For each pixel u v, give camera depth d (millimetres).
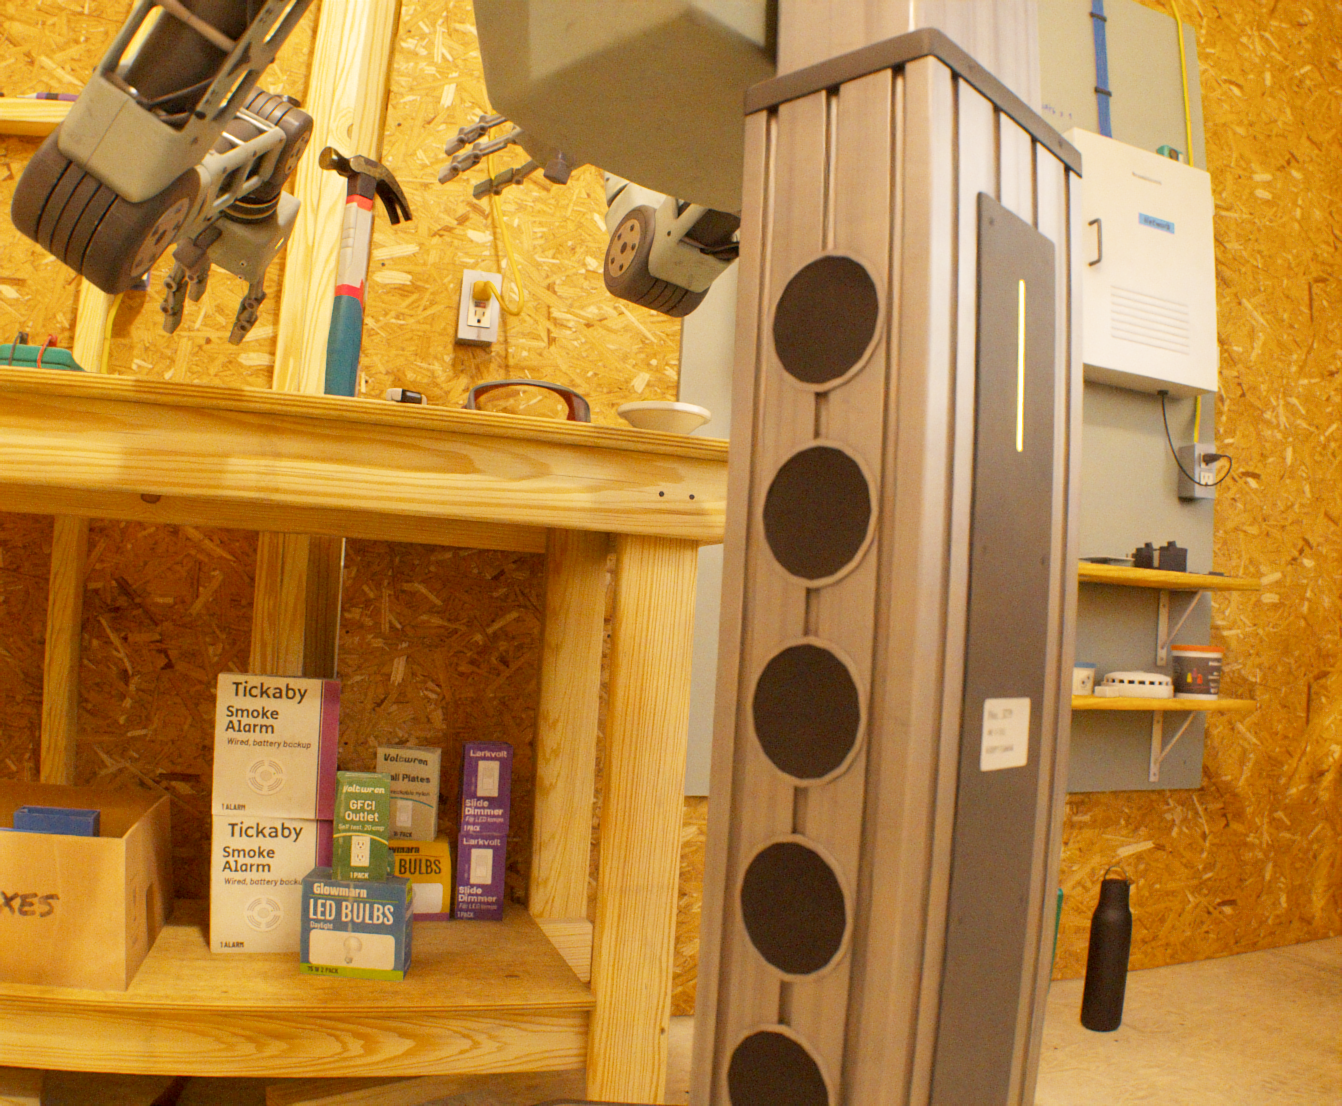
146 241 621
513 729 1693
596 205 1755
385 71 1749
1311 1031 1665
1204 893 2131
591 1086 1213
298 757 1292
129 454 1036
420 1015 1184
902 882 438
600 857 1241
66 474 1016
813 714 475
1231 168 2215
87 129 573
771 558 498
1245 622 2178
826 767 468
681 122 646
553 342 1727
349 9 1644
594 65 580
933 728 460
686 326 1779
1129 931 1729
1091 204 1926
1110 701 1825
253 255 965
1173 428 2102
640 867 1230
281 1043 1135
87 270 616
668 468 1211
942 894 461
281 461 1083
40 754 1550
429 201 1670
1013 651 498
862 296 473
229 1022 1118
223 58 582
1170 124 2137
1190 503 2111
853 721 460
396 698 1638
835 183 494
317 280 1625
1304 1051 1573
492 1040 1209
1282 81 2295
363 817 1228
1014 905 507
